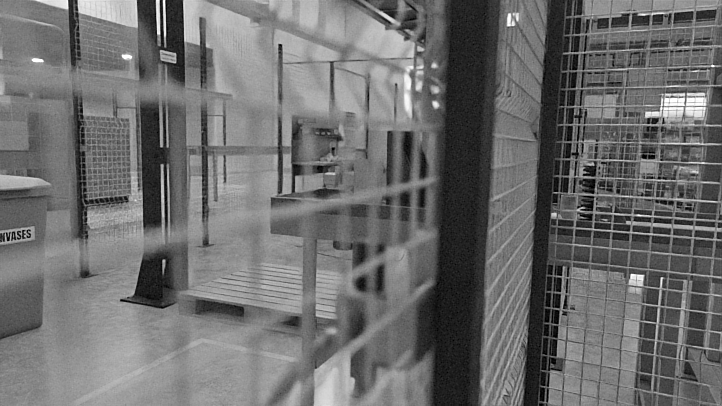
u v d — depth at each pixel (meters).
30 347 2.932
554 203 2.030
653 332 1.914
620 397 2.519
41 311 3.231
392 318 0.425
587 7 15.297
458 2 0.481
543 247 1.509
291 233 1.980
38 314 3.214
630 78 3.625
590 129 4.620
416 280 0.552
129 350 2.913
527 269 1.414
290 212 0.254
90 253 0.153
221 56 0.237
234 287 3.658
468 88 0.485
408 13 6.815
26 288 3.127
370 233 0.373
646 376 1.939
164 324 3.324
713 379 2.386
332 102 0.322
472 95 0.484
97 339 3.061
